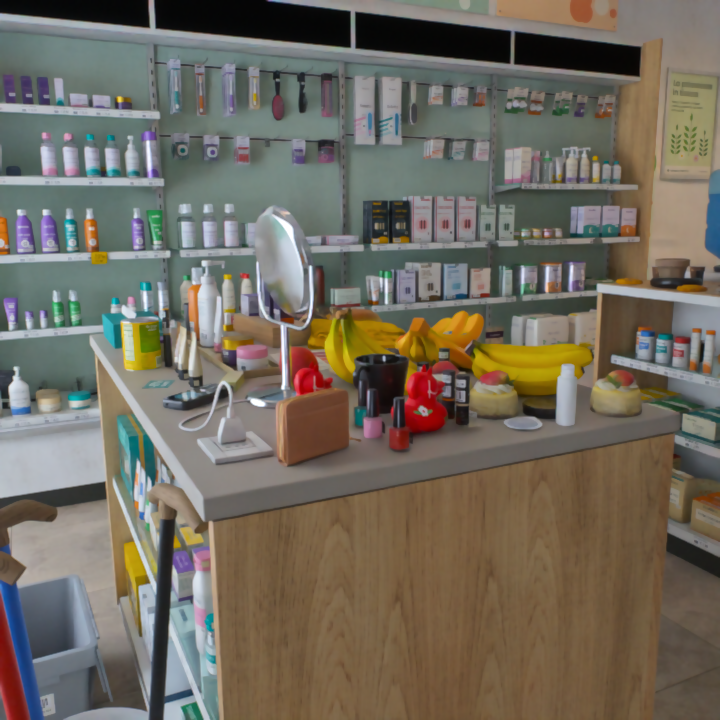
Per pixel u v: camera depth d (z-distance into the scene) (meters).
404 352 1.445
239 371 1.383
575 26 4.265
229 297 3.349
